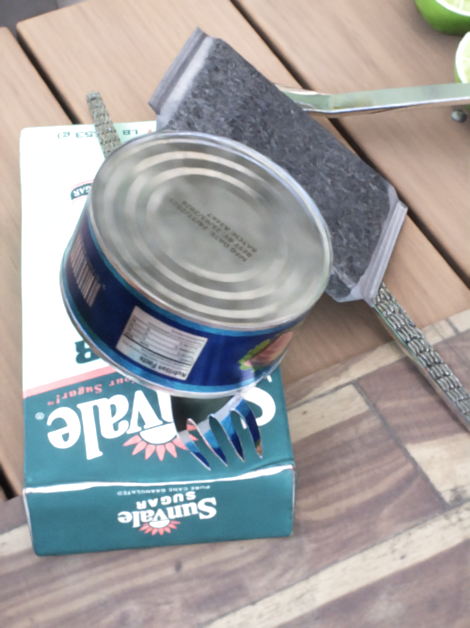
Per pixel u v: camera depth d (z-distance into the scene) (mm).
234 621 540
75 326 540
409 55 733
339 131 710
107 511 537
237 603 545
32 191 616
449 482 578
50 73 725
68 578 551
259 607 544
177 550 558
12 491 584
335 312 632
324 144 646
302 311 525
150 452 537
